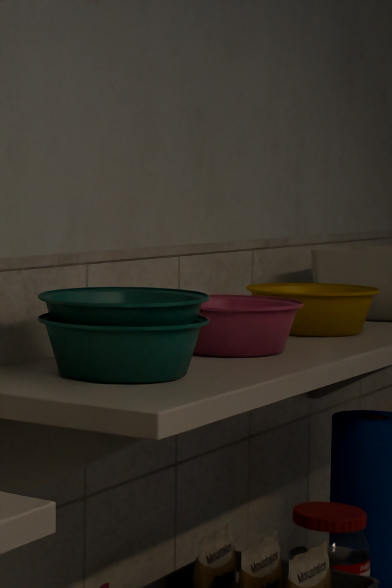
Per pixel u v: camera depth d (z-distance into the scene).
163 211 1.412
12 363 1.187
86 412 0.961
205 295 1.109
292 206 1.701
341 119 1.829
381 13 1.941
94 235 1.297
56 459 1.084
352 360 1.236
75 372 1.071
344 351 1.275
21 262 1.189
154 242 1.399
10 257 1.176
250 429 1.624
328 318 1.387
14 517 0.779
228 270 1.550
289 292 1.384
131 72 1.341
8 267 1.173
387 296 1.550
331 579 1.413
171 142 1.420
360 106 1.888
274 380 1.087
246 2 1.558
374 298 1.560
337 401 1.866
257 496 1.651
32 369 1.141
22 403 0.998
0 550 0.768
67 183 1.251
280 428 1.701
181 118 1.436
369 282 1.562
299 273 1.729
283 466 1.715
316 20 1.738
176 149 1.430
